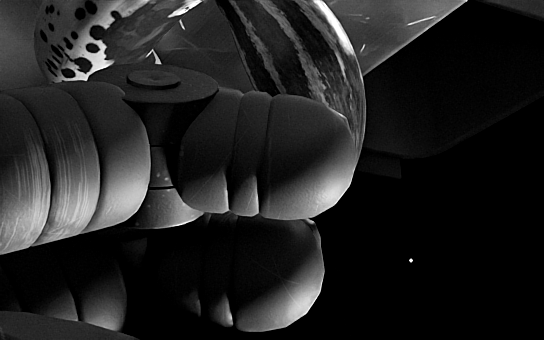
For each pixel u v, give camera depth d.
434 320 3.296
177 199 0.128
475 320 3.124
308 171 0.127
